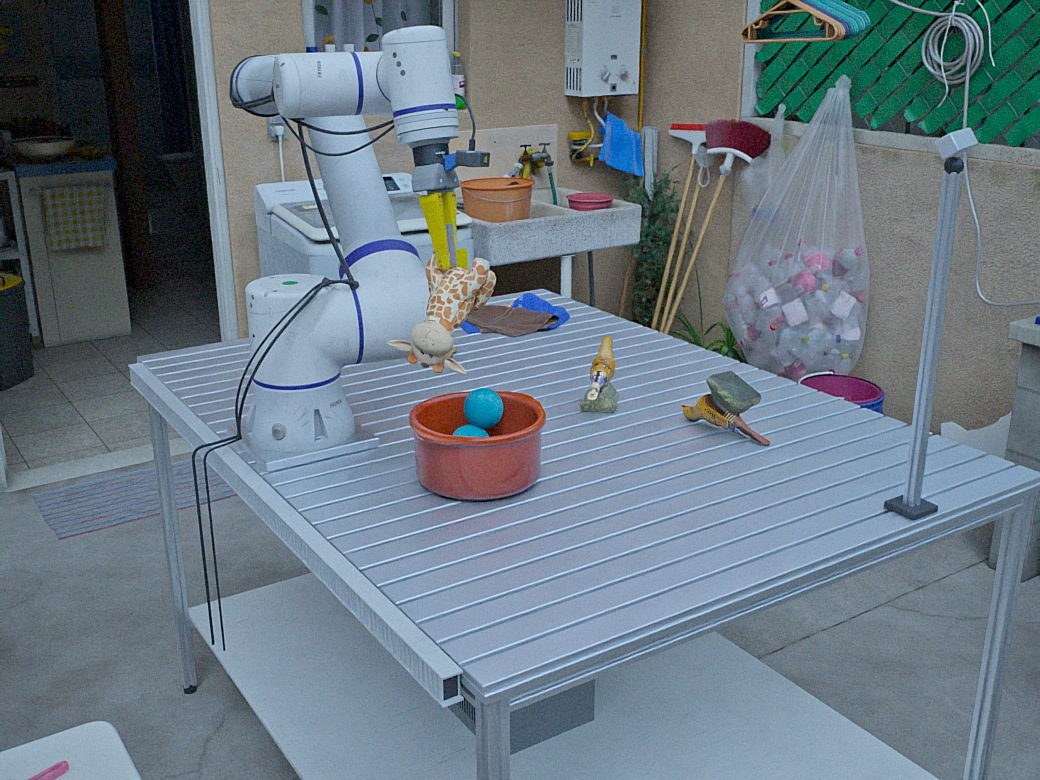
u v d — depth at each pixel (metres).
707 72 4.745
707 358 2.524
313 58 1.740
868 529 1.711
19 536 3.670
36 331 5.605
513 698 1.378
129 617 3.187
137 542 3.627
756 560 1.633
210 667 2.948
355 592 1.544
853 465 1.945
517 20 4.646
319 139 2.215
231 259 4.261
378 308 1.972
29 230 5.450
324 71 1.735
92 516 3.805
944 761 2.575
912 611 3.203
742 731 2.320
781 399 2.265
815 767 2.211
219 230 4.203
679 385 2.348
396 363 2.497
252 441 1.994
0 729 2.701
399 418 2.170
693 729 2.327
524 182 4.452
